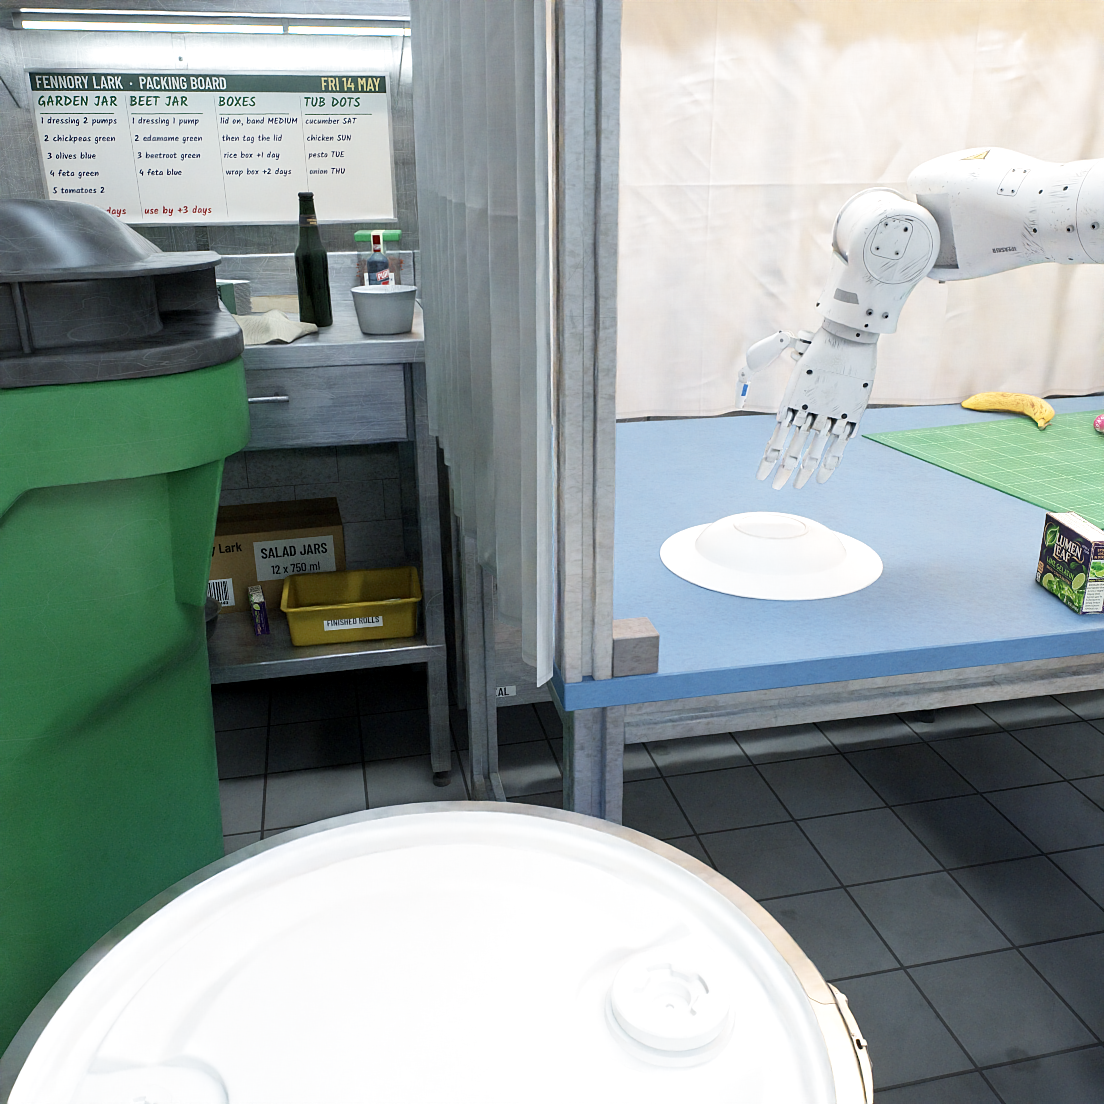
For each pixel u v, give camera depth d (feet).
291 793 6.901
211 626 6.479
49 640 2.787
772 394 5.598
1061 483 4.378
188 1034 1.908
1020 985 5.283
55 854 3.035
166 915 2.201
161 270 2.494
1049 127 5.428
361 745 7.458
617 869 2.402
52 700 2.850
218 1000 1.979
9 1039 3.181
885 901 5.880
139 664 2.934
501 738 7.539
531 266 2.485
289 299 6.756
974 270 2.981
